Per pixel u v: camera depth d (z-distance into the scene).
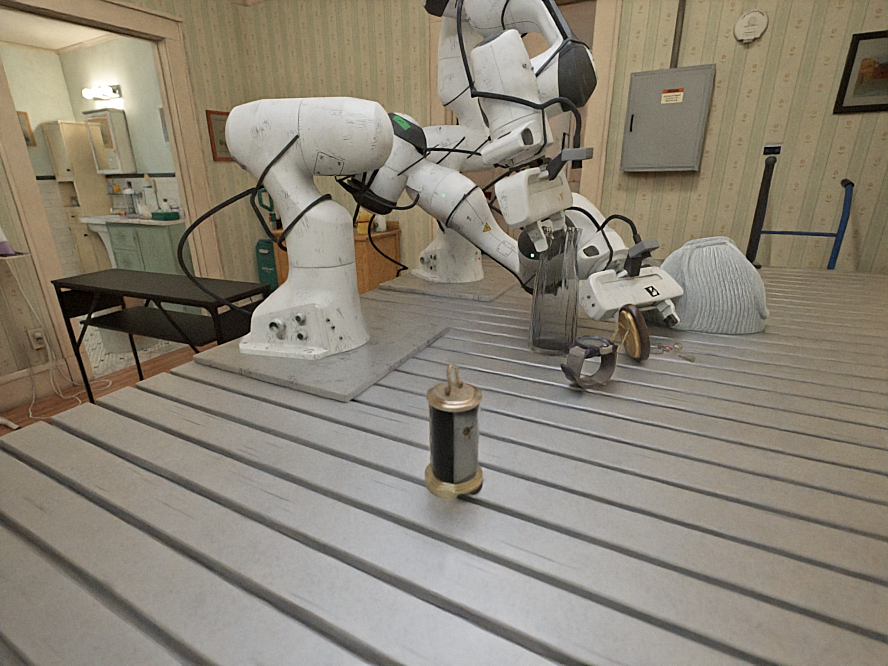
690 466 0.471
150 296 1.816
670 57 2.232
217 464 0.488
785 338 0.812
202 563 0.378
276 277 3.620
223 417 0.596
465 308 1.024
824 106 2.019
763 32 2.027
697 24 2.145
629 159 2.346
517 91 0.653
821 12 1.938
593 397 0.616
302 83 3.327
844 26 1.917
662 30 2.216
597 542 0.384
